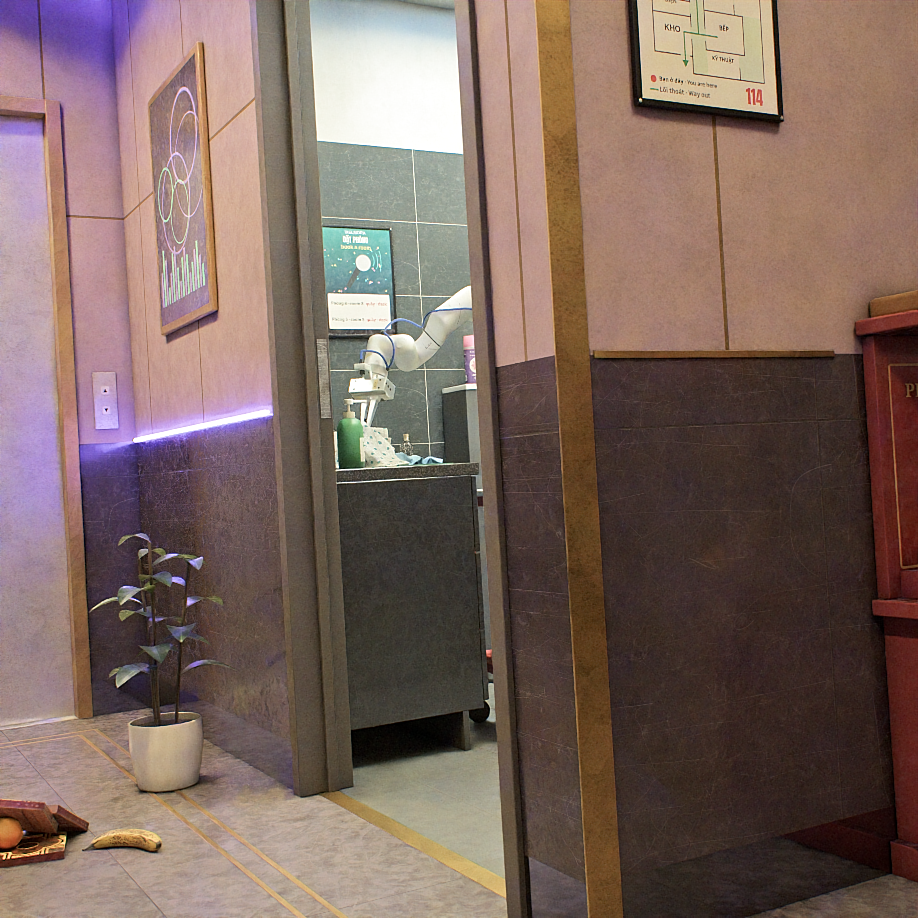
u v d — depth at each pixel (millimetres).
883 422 2162
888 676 2175
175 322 3669
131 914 2182
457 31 2066
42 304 4157
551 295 1860
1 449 4074
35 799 3050
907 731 2143
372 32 4761
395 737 3518
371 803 2823
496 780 2966
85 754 3539
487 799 2799
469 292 3565
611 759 1876
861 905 2025
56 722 4065
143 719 3171
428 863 2365
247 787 3040
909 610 2092
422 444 4797
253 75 2975
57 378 4165
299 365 2955
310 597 2945
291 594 2921
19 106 4084
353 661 3145
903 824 2161
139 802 2958
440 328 3562
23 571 4092
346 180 4680
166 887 2317
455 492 3313
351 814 2741
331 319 4617
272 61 2952
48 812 2589
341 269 4645
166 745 3028
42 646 4113
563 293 1867
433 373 4834
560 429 1854
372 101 4749
